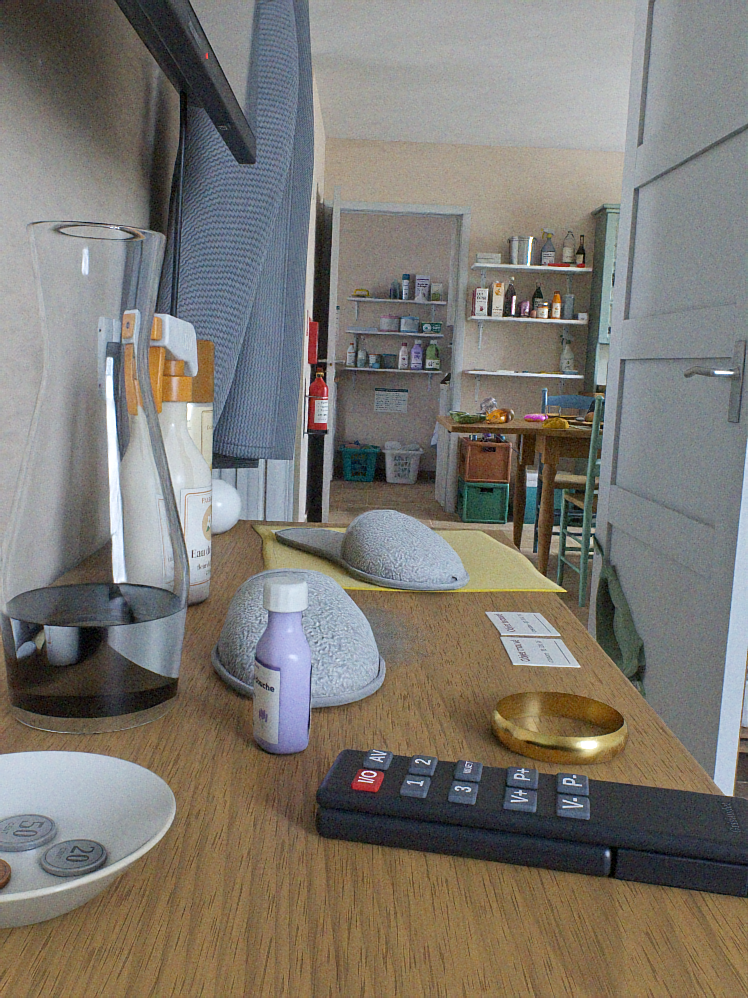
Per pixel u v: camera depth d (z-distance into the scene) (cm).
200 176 108.9
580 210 642.5
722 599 178.8
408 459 858.9
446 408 670.2
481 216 642.4
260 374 117.7
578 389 658.9
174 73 76.0
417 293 840.8
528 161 637.8
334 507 671.2
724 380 185.0
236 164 109.7
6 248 70.5
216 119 80.0
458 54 455.2
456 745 47.2
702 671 186.9
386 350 850.9
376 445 862.5
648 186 234.4
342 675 52.1
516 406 660.2
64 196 83.4
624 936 31.8
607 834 34.9
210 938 30.6
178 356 69.0
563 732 49.6
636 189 241.7
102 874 29.7
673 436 211.2
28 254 75.1
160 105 119.2
